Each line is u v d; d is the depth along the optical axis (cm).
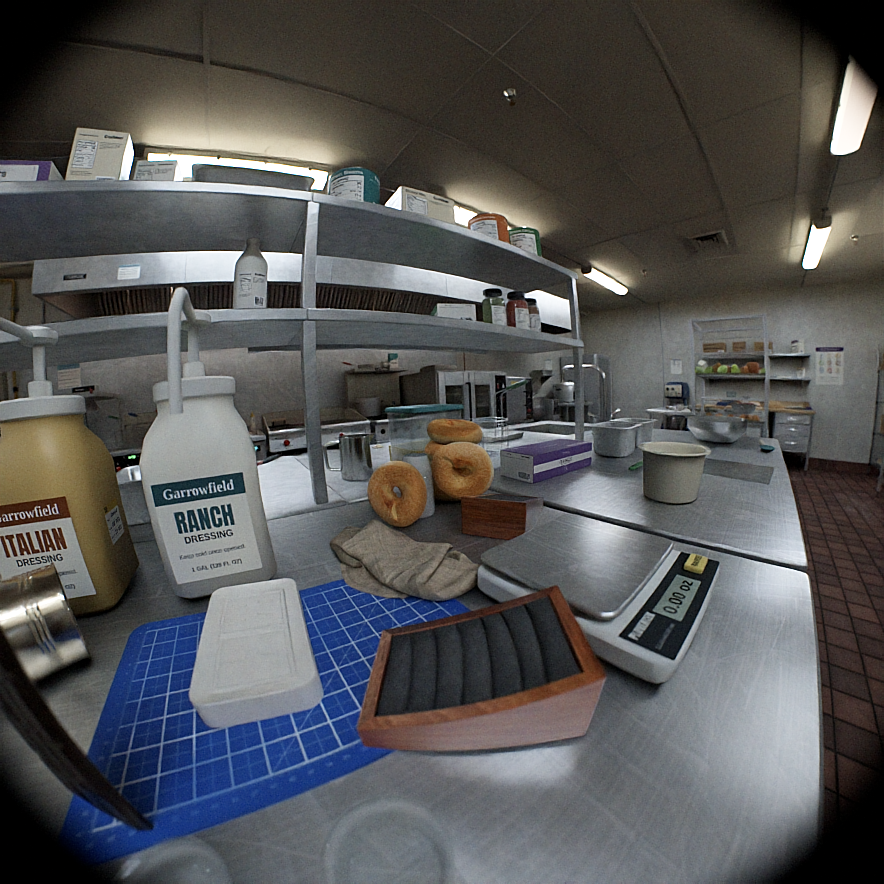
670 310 465.3
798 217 148.4
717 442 104.6
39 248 36.5
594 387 529.3
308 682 17.8
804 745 8.2
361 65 89.0
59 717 10.3
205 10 46.3
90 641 18.4
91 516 23.1
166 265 146.4
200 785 9.9
